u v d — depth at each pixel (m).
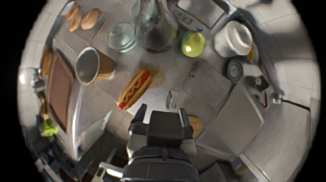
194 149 0.076
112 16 0.226
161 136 0.064
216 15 0.228
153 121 0.077
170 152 0.060
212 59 0.289
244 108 0.338
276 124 0.283
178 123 0.080
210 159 1.555
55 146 0.284
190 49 0.210
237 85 0.312
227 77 0.306
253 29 0.213
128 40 0.217
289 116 0.198
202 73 0.296
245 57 0.253
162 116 0.086
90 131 0.712
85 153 0.583
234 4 0.185
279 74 0.247
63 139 0.310
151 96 0.298
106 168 0.222
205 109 0.323
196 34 0.191
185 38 0.201
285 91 0.252
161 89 0.297
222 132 0.350
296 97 0.158
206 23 0.235
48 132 0.198
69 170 0.299
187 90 0.304
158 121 0.078
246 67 0.304
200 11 0.223
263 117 0.380
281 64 0.197
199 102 0.315
